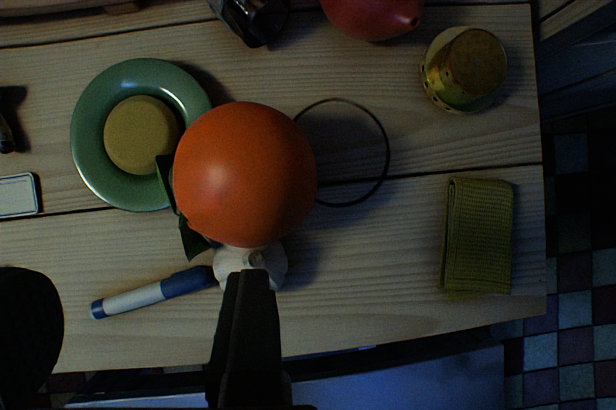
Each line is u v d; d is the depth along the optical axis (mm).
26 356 85
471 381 344
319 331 292
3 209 273
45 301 93
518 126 287
